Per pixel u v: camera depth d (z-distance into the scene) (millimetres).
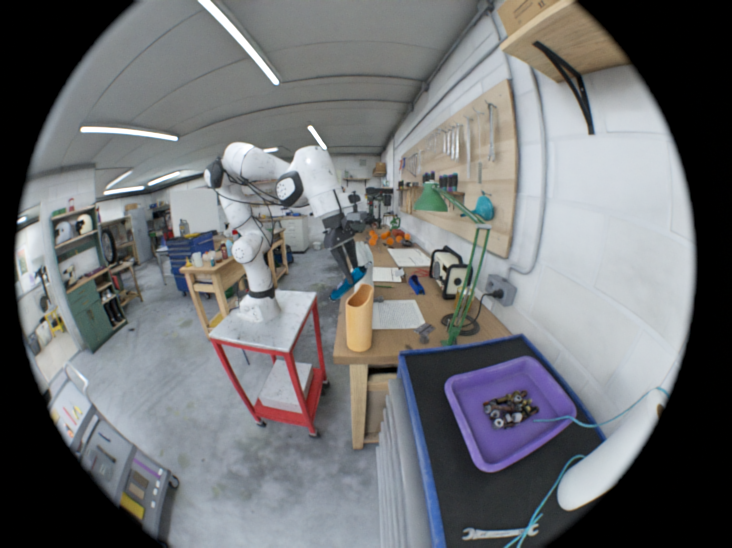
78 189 710
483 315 737
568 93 206
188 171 3831
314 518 438
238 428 917
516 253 611
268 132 2490
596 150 199
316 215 461
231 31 428
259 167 542
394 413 363
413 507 157
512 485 124
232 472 601
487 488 141
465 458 215
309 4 412
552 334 404
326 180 435
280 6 386
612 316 195
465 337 622
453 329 566
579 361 274
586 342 266
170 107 970
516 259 612
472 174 822
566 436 152
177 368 1258
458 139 841
